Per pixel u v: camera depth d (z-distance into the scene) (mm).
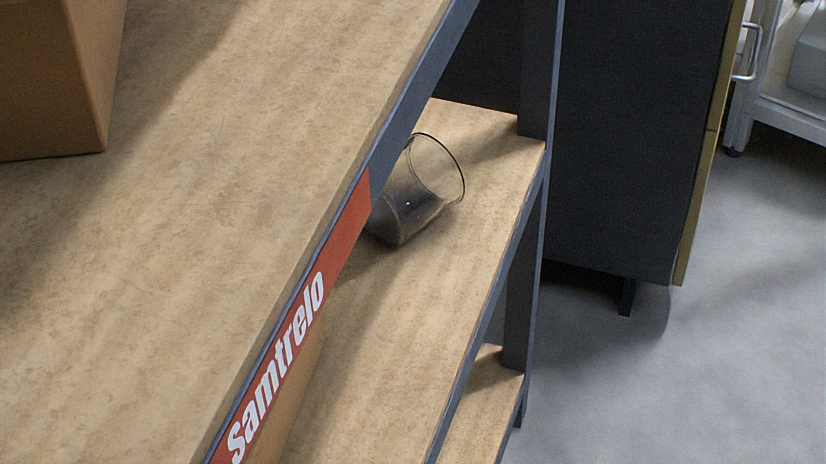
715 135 1426
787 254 1819
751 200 1907
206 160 553
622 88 1419
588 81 1430
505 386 1476
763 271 1794
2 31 496
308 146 559
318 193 535
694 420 1597
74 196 537
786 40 1983
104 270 503
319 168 548
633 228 1592
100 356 469
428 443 927
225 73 601
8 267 505
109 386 458
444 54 671
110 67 588
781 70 1921
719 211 1890
